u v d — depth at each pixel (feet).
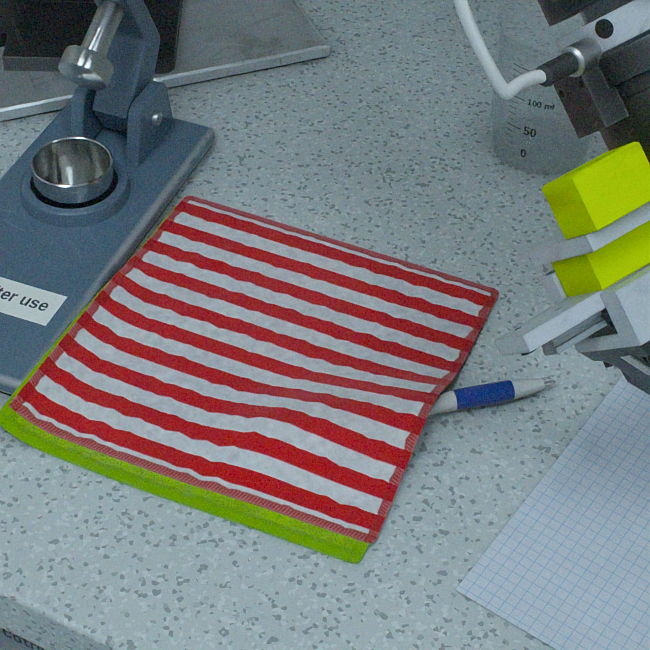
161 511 1.949
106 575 1.867
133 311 2.222
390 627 1.824
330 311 2.243
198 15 2.836
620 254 1.505
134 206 2.366
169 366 2.141
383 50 2.820
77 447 2.020
